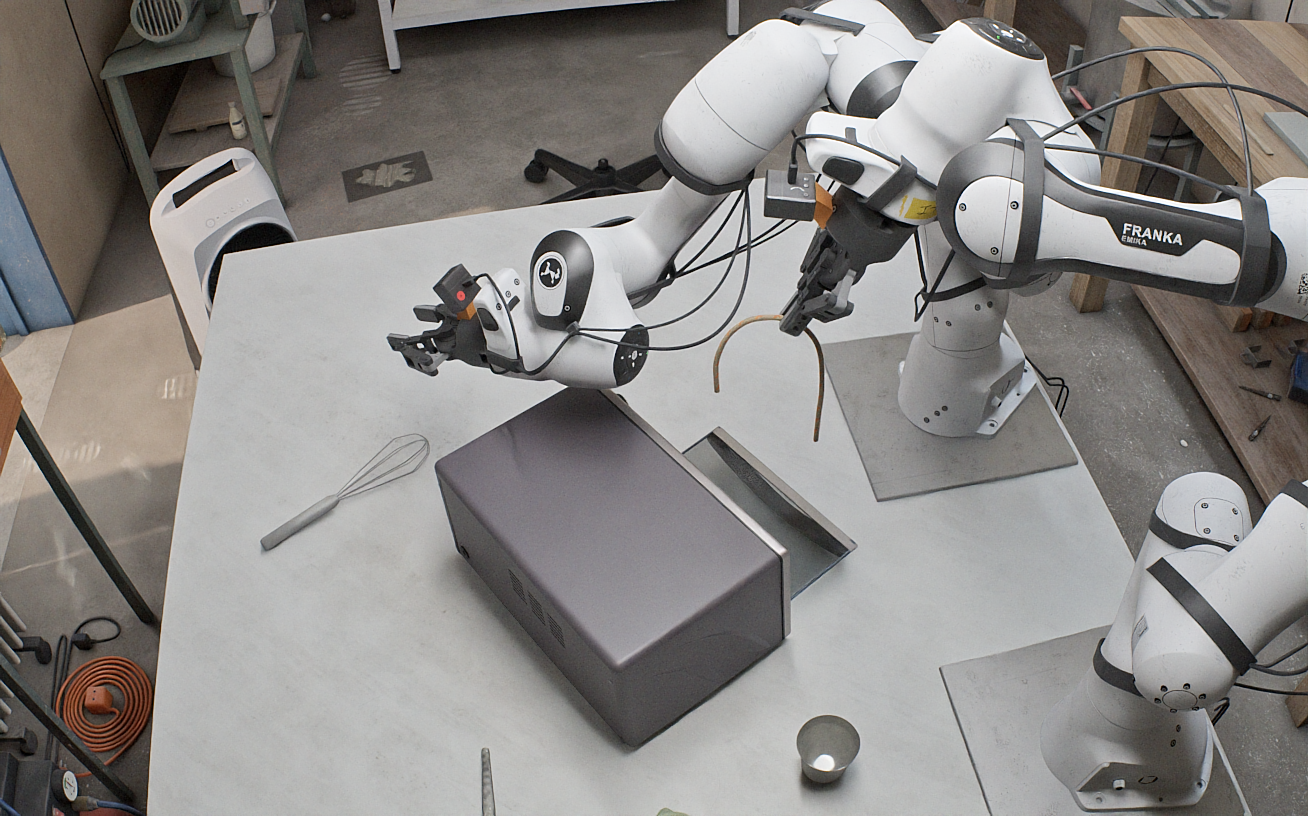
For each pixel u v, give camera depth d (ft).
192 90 11.046
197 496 4.786
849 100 3.374
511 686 4.102
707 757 3.876
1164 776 3.511
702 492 3.976
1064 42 11.453
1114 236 2.294
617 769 3.845
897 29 3.417
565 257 3.796
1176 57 6.882
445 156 10.982
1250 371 7.651
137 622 6.940
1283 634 6.669
